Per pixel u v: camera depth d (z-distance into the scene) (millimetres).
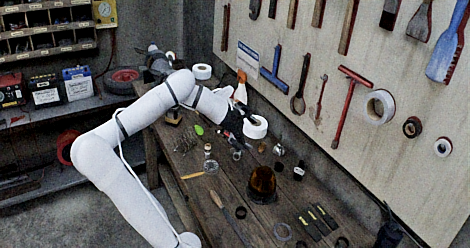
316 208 1301
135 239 2121
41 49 1952
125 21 2392
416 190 985
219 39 2085
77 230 2114
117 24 2295
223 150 1577
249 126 1684
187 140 1614
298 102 1470
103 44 2375
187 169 1431
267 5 1535
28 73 2136
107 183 667
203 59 2442
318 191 1397
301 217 1253
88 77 2073
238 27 1831
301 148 1547
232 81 2074
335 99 1251
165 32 2638
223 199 1301
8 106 1909
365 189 1216
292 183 1425
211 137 1659
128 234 2147
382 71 1024
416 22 866
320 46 1267
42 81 1888
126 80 2291
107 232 2137
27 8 1788
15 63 2051
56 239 2027
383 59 1011
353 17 1087
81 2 1967
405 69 944
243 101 1804
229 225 1192
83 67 2107
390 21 942
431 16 830
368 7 1021
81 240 2053
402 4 906
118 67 2380
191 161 1481
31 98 2056
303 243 1141
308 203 1329
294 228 1210
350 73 1132
